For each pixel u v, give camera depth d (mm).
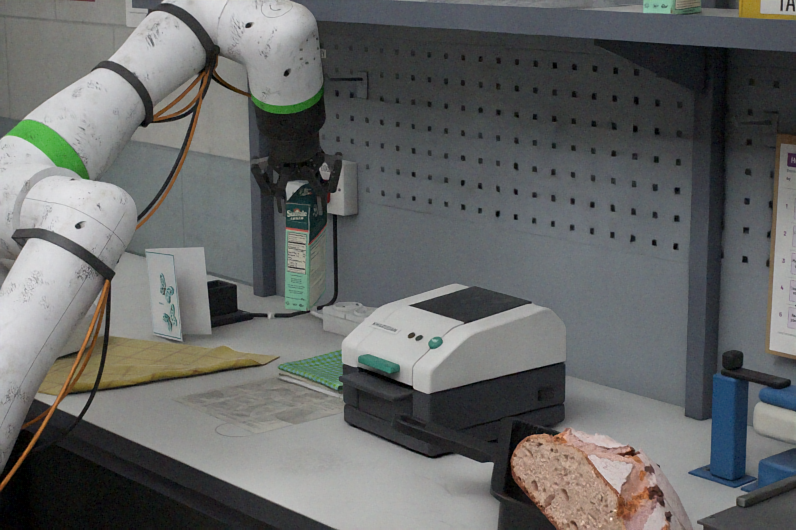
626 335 2296
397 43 2576
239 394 2318
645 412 2217
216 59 2268
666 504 1620
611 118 2259
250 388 2347
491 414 2077
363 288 2731
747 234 2111
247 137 2944
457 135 2501
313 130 2303
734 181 2115
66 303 1892
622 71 2232
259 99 2265
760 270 2104
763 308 2109
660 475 1656
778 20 1721
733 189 2118
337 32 2685
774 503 1718
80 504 3629
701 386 2168
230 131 2982
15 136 2080
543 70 2344
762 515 1684
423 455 2051
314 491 1927
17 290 1883
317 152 2365
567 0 2100
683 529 1633
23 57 3531
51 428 2366
